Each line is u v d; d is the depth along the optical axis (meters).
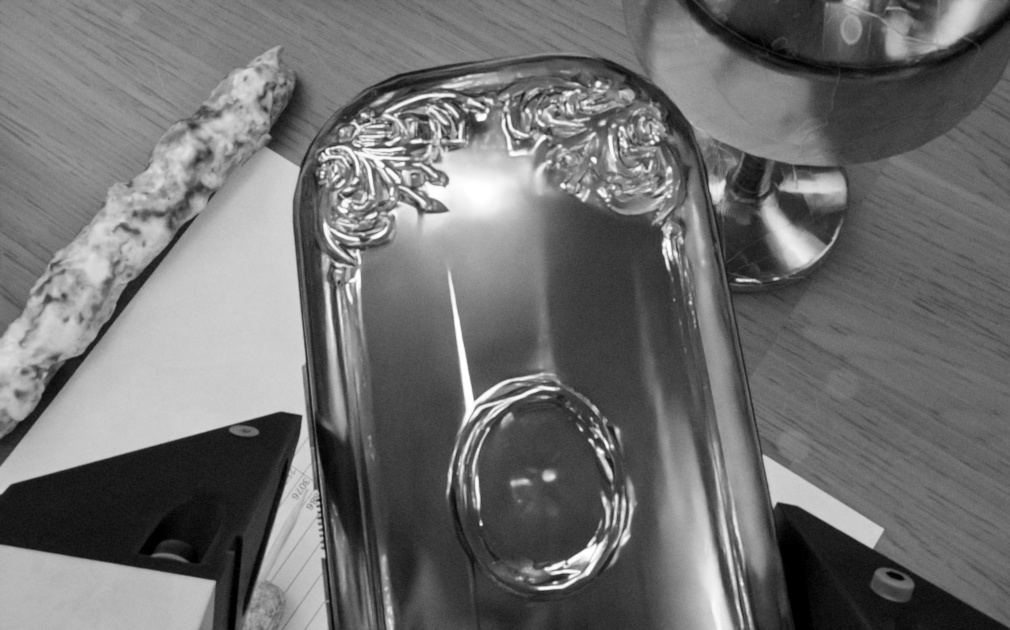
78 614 0.112
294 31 0.455
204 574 0.123
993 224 0.402
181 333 0.419
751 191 0.386
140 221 0.409
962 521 0.372
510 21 0.446
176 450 0.157
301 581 0.387
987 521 0.371
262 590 0.364
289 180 0.434
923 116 0.243
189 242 0.430
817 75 0.226
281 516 0.394
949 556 0.369
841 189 0.398
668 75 0.258
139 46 0.460
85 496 0.136
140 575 0.118
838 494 0.379
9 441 0.413
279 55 0.452
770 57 0.227
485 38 0.445
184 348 0.417
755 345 0.397
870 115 0.238
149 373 0.415
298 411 0.405
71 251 0.406
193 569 0.124
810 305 0.399
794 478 0.381
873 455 0.381
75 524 0.129
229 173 0.427
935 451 0.380
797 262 0.391
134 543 0.127
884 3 0.217
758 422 0.389
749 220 0.394
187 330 0.419
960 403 0.384
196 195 0.415
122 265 0.409
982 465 0.377
